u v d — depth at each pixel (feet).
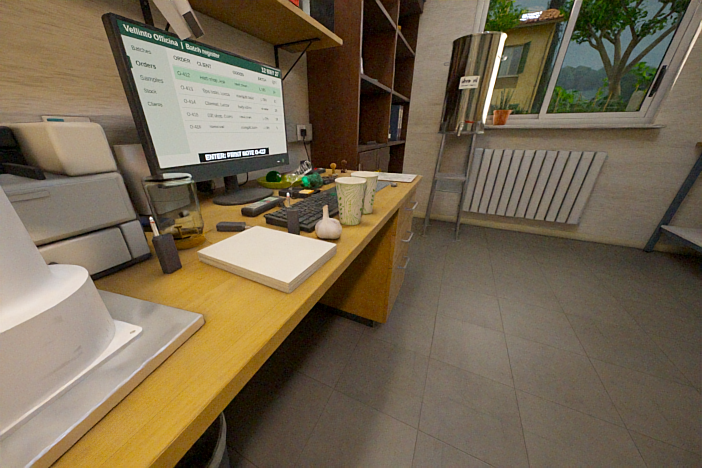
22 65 1.758
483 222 8.548
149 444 0.606
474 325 4.244
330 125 4.802
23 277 0.632
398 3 5.358
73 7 1.921
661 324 4.258
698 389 3.190
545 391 3.170
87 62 2.046
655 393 3.143
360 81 4.704
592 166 6.555
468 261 6.315
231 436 2.709
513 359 3.613
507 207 7.815
